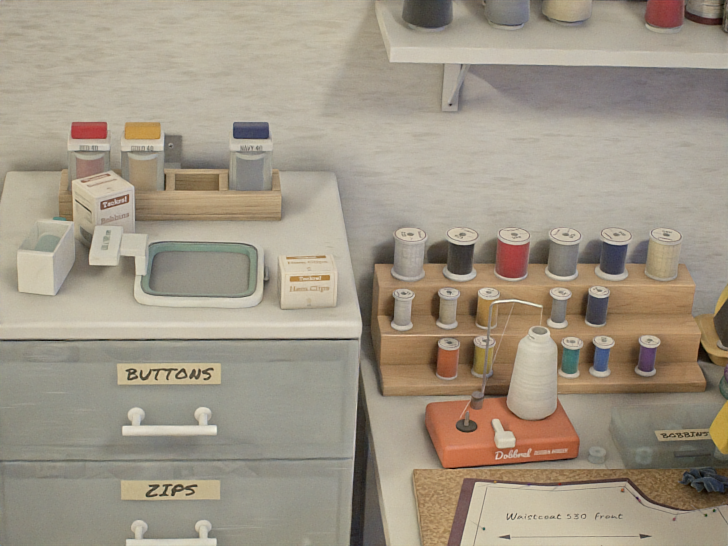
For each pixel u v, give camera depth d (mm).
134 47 2131
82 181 1987
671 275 2261
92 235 1981
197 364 1882
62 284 1923
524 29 2046
